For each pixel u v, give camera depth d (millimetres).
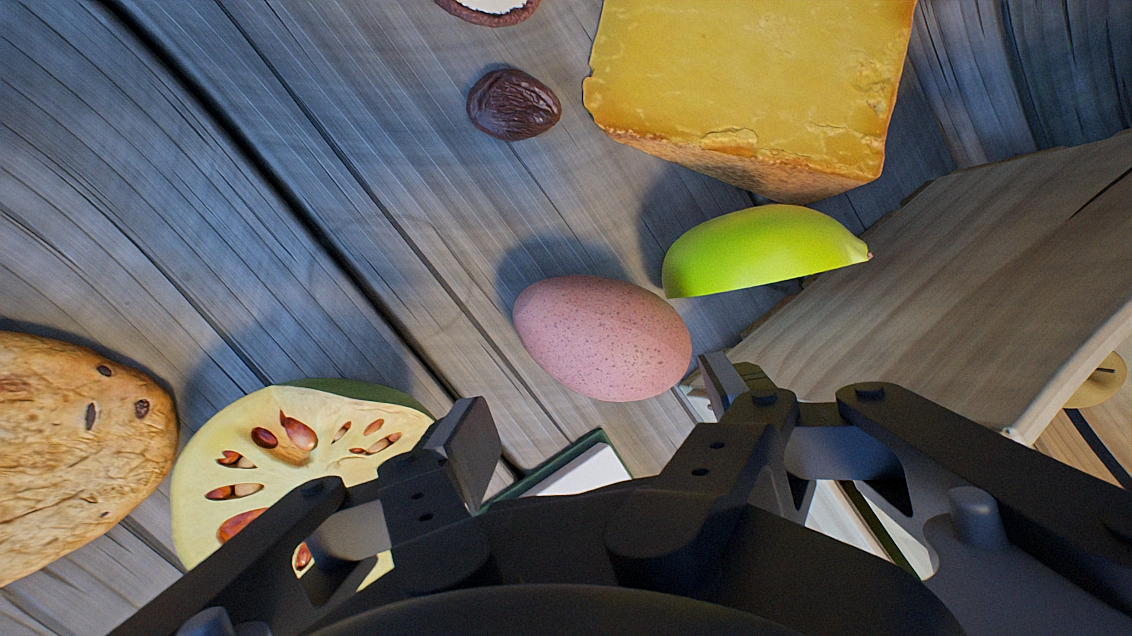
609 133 288
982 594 73
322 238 240
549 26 280
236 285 215
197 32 214
